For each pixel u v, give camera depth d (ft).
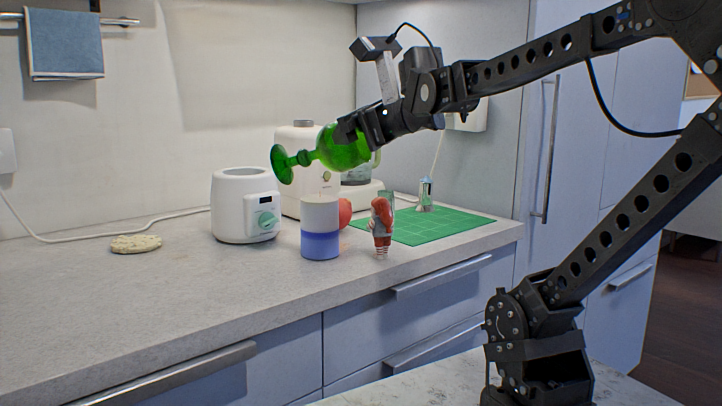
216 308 2.665
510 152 4.204
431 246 3.629
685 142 1.378
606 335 6.064
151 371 2.325
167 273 3.102
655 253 6.647
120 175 4.088
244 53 4.580
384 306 3.369
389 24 4.941
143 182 4.218
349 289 3.046
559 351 1.978
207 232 3.872
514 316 1.981
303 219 3.324
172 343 2.368
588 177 4.945
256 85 4.719
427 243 3.690
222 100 4.531
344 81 5.370
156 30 4.052
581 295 1.864
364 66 5.280
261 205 3.530
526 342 1.941
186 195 4.483
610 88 4.897
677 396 6.990
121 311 2.615
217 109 4.517
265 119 4.849
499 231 3.988
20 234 3.705
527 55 2.065
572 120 4.527
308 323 2.968
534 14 3.870
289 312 2.784
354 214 4.389
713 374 7.500
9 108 3.514
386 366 3.502
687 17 1.252
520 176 4.177
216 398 2.654
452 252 3.640
